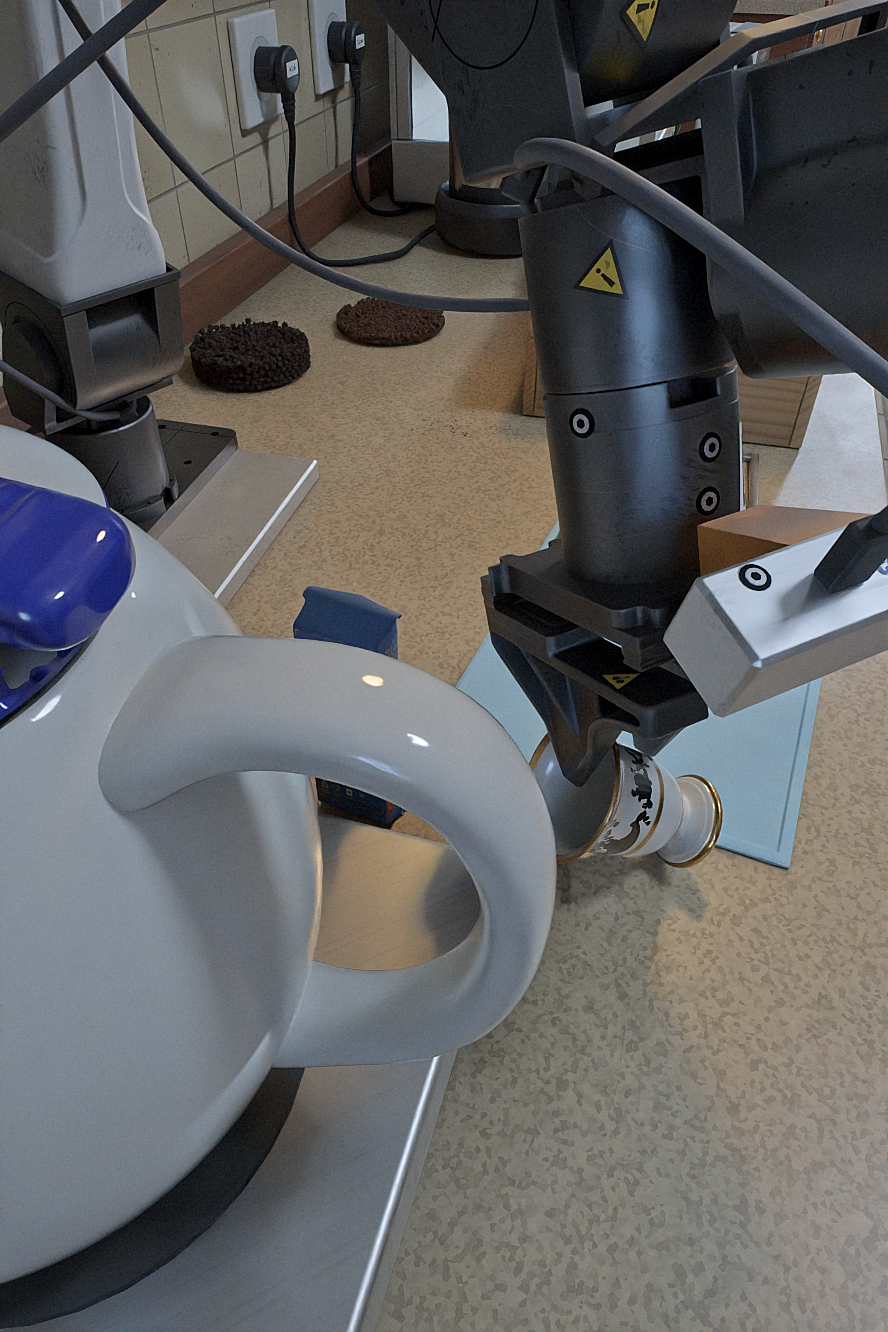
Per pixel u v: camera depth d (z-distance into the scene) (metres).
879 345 0.198
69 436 0.483
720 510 0.257
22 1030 0.144
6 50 0.348
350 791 0.378
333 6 0.932
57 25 0.340
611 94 0.224
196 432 0.606
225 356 0.697
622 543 0.259
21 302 0.427
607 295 0.231
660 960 0.343
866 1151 0.292
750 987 0.335
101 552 0.144
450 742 0.149
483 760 0.151
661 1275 0.266
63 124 0.364
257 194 0.878
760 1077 0.310
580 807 0.369
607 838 0.329
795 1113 0.301
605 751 0.320
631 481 0.250
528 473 0.615
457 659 0.472
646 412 0.241
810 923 0.355
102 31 0.233
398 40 0.962
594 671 0.268
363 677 0.151
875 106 0.180
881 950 0.346
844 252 0.188
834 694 0.452
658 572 0.259
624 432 0.245
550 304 0.242
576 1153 0.292
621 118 0.194
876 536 0.181
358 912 0.313
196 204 0.782
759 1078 0.310
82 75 0.357
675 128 1.179
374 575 0.527
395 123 1.016
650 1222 0.277
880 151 0.182
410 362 0.750
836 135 0.187
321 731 0.143
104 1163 0.167
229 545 0.524
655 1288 0.264
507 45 0.201
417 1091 0.267
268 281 0.891
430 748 0.146
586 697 0.311
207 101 0.768
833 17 0.196
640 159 0.234
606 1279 0.266
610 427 0.246
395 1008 0.218
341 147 1.038
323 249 0.968
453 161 0.915
